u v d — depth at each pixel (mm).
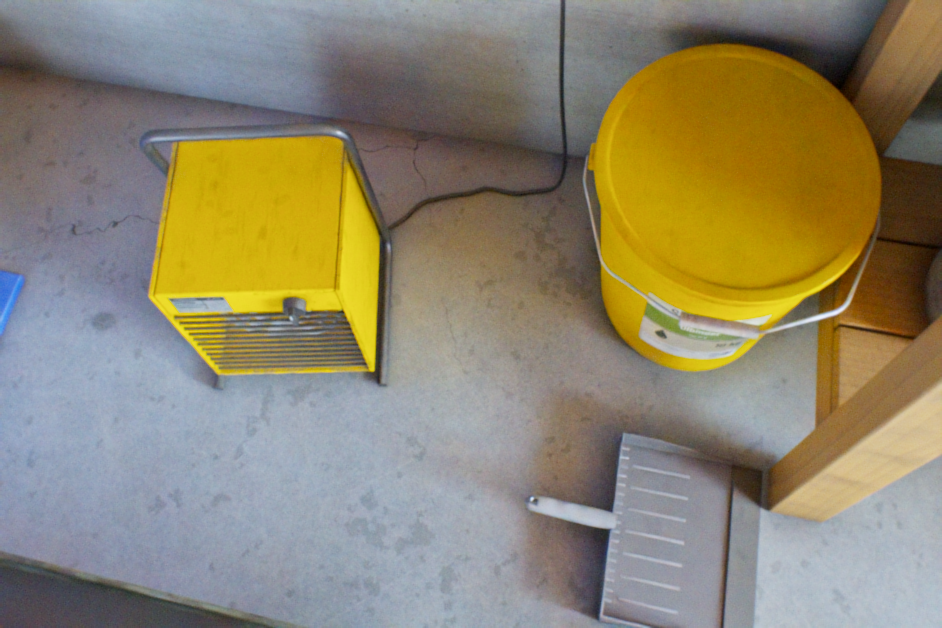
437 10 1207
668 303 1057
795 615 1138
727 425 1246
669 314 984
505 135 1438
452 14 1208
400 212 1423
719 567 1164
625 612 1150
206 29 1365
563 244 1380
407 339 1331
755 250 988
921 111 1170
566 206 1408
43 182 1493
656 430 1249
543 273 1362
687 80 1088
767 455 1225
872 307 1071
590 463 1236
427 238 1401
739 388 1267
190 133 1027
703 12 1100
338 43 1321
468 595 1174
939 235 1104
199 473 1267
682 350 1187
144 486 1264
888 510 1184
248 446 1279
